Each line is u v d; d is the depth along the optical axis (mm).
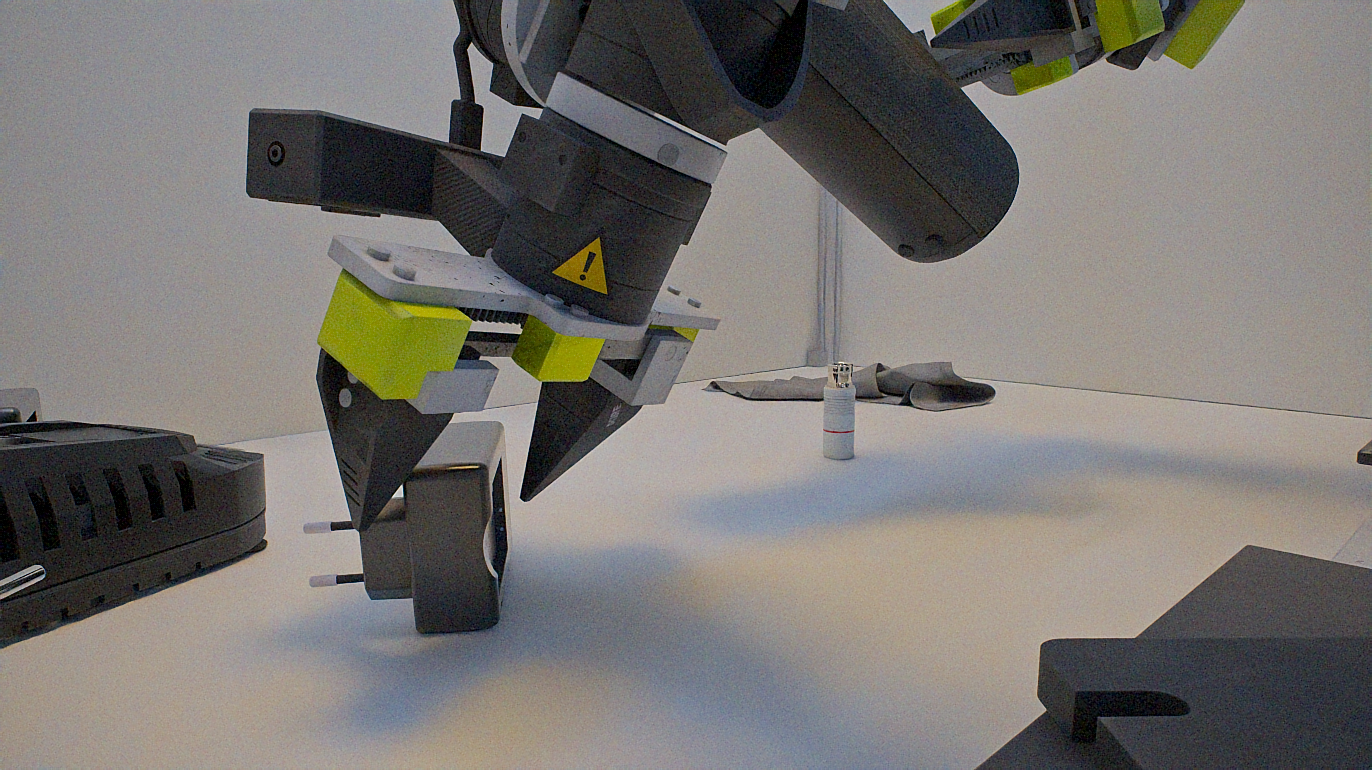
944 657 273
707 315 338
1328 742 122
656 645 283
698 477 504
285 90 604
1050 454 560
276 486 486
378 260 216
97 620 302
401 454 255
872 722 234
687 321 324
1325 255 690
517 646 282
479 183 280
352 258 213
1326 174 683
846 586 334
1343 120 671
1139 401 769
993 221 409
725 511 435
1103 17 372
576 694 251
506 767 214
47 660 271
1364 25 655
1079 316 839
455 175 282
